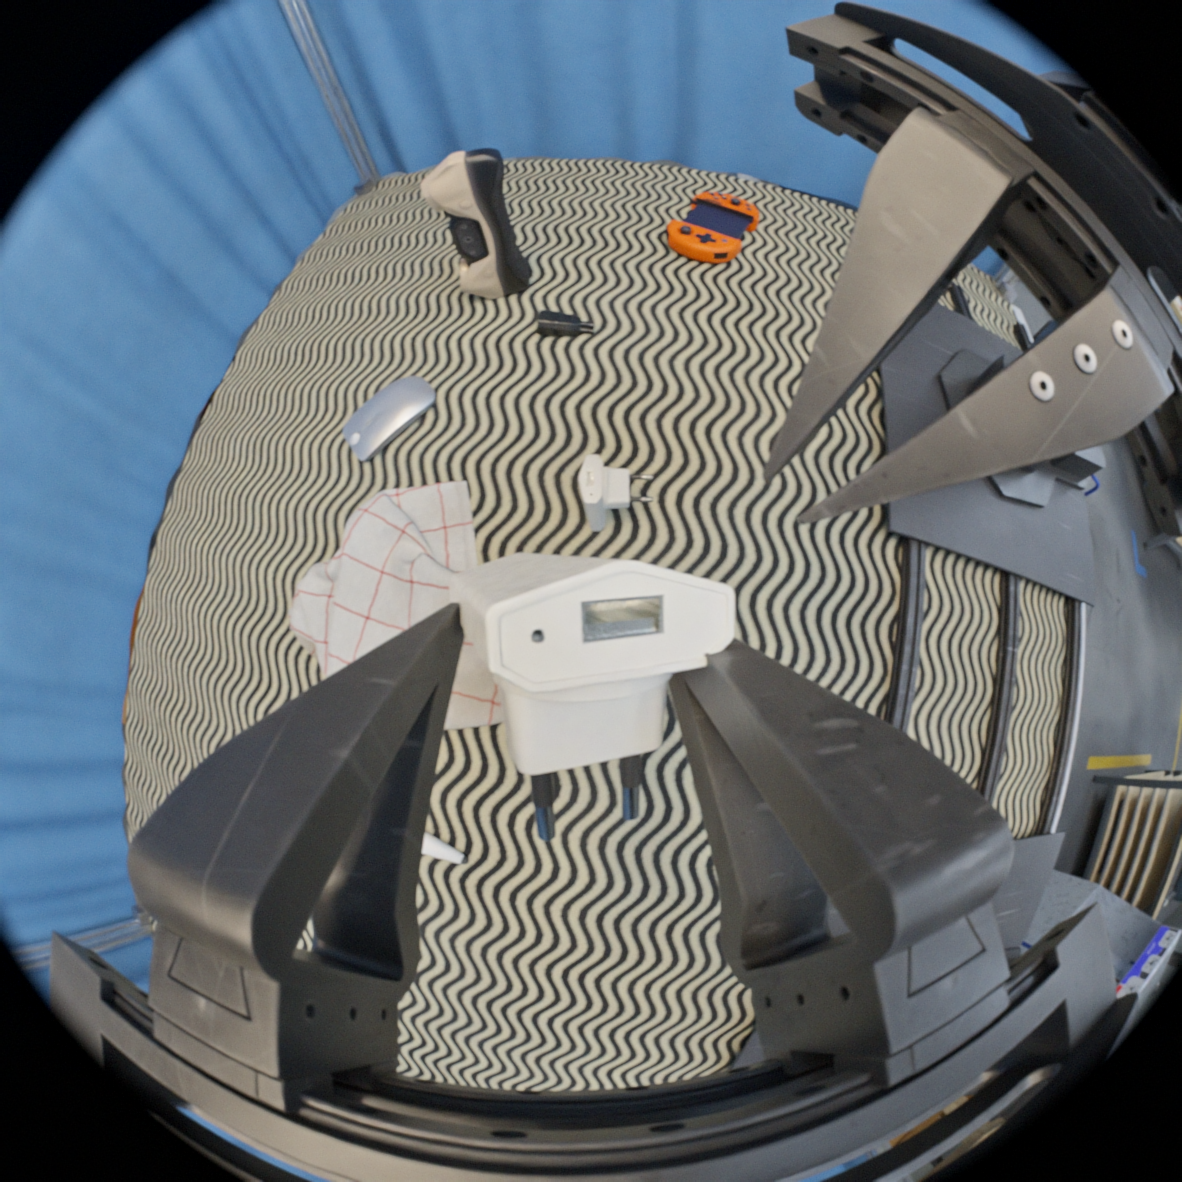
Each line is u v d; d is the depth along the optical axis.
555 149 0.537
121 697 0.388
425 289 0.488
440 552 0.403
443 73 0.357
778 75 0.308
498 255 0.398
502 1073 0.282
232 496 0.442
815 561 0.389
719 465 0.412
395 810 0.064
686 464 0.414
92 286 0.187
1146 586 0.970
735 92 0.365
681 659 0.072
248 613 0.407
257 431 0.459
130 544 0.402
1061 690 0.337
